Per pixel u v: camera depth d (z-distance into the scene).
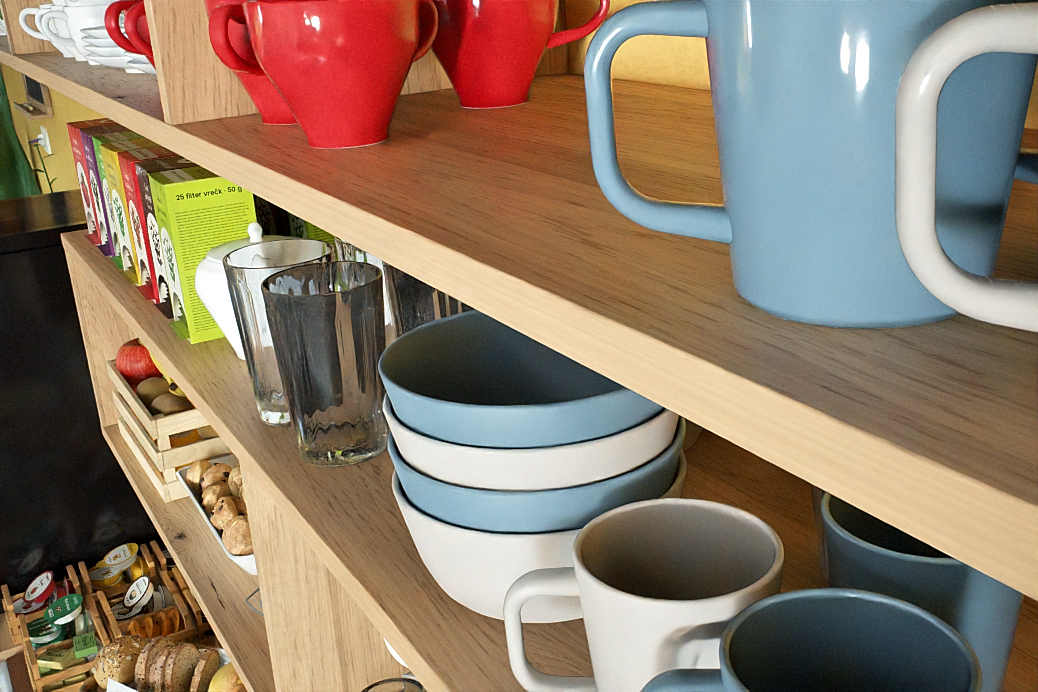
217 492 1.258
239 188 1.021
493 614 0.558
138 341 1.465
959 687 0.393
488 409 0.500
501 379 0.637
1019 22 0.205
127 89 0.954
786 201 0.282
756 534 0.483
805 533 0.647
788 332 0.291
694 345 0.286
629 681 0.453
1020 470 0.212
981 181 0.275
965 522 0.213
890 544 0.529
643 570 0.510
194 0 0.719
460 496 0.522
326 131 0.600
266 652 1.044
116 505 1.927
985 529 0.209
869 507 0.235
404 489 0.567
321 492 0.736
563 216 0.426
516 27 0.677
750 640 0.422
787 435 0.253
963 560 0.216
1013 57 0.265
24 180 4.206
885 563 0.454
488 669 0.546
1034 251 0.343
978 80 0.262
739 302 0.316
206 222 1.015
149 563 1.892
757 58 0.273
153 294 1.177
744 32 0.273
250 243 0.968
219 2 0.663
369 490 0.734
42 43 1.428
